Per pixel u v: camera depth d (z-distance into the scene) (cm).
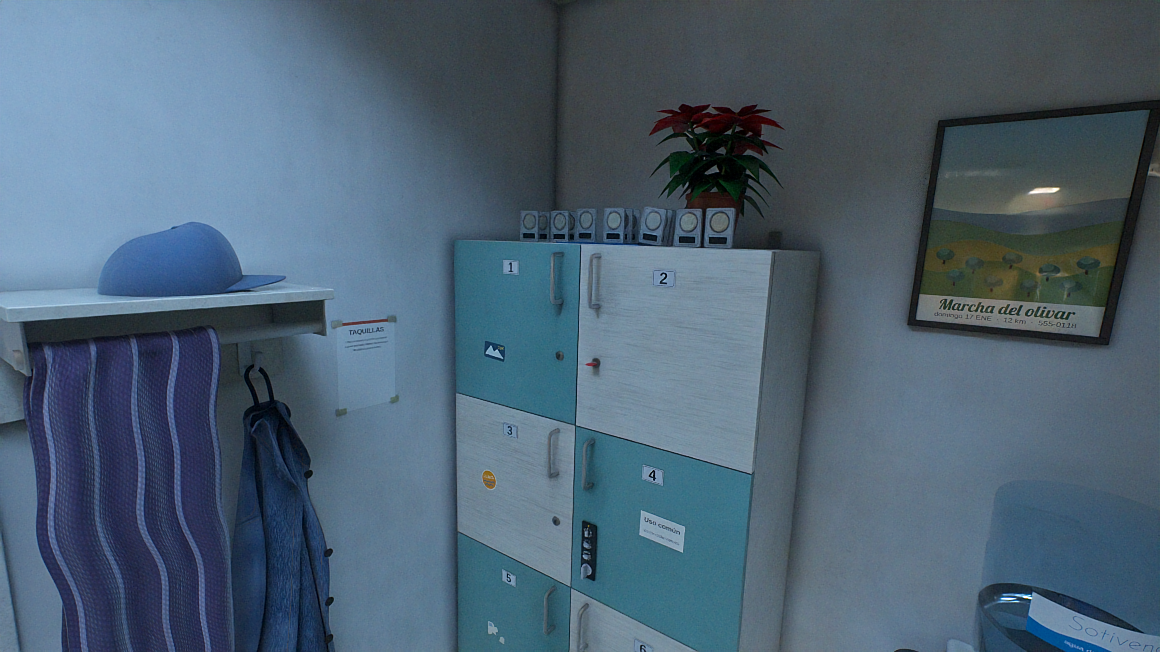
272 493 96.2
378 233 121.4
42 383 64.8
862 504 131.5
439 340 140.3
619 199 160.2
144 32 83.7
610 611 122.4
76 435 66.5
